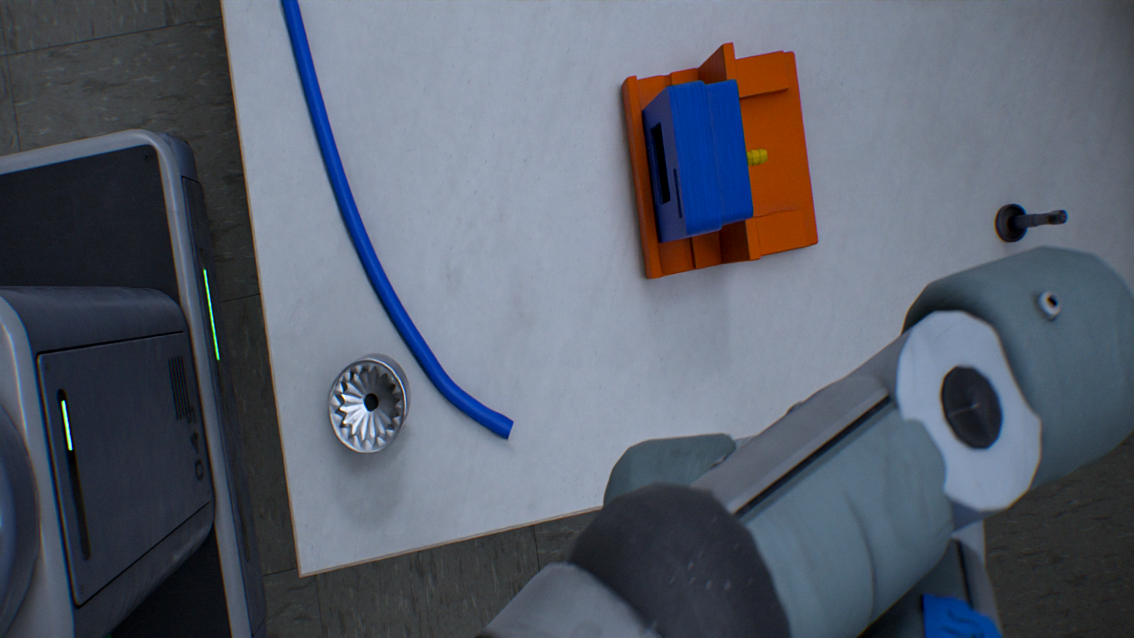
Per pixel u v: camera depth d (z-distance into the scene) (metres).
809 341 0.636
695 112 0.532
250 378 1.347
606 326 0.624
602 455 0.624
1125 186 0.654
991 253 0.646
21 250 1.144
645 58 0.625
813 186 0.635
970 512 0.114
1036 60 0.648
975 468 0.114
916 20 0.641
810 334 0.636
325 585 1.358
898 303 0.641
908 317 0.135
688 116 0.532
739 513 0.105
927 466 0.111
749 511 0.105
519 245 0.618
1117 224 0.654
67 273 1.149
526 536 1.382
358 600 1.362
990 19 0.645
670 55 0.626
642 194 0.601
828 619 0.105
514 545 1.381
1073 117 0.651
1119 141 0.654
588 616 0.095
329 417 0.563
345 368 0.564
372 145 0.610
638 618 0.095
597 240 0.623
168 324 1.070
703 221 0.533
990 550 1.444
